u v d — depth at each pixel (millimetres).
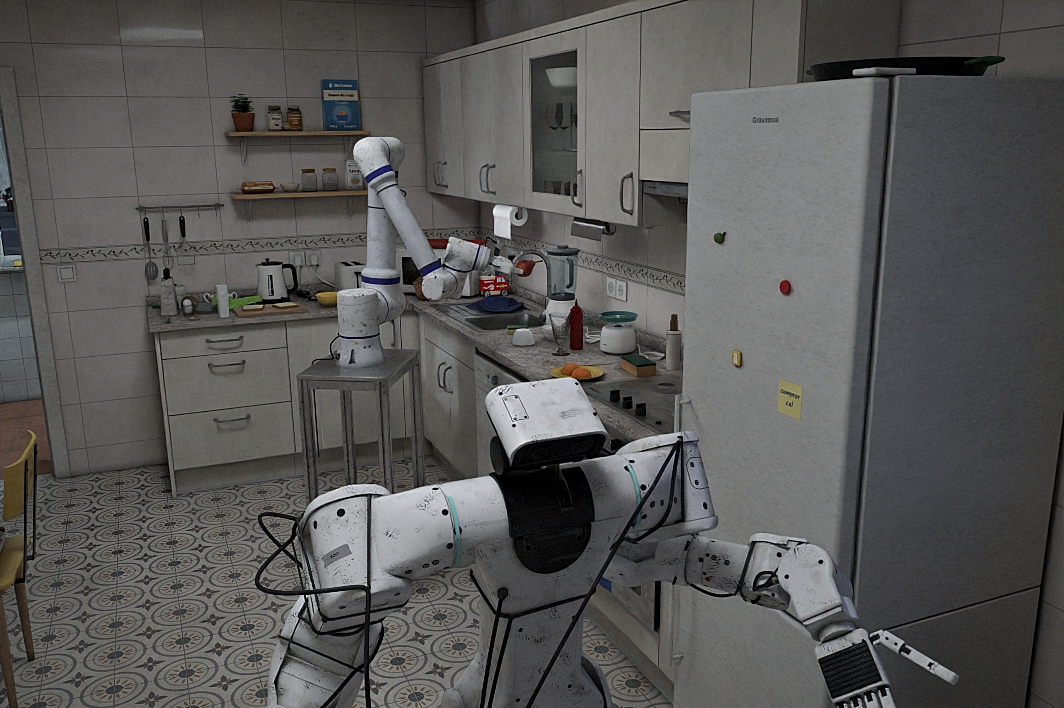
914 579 1986
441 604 3520
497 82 4170
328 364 3590
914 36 2373
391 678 3042
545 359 3593
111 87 4598
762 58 2435
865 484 1868
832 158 1763
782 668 2085
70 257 4689
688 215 2244
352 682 1248
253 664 3134
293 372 4693
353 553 1041
